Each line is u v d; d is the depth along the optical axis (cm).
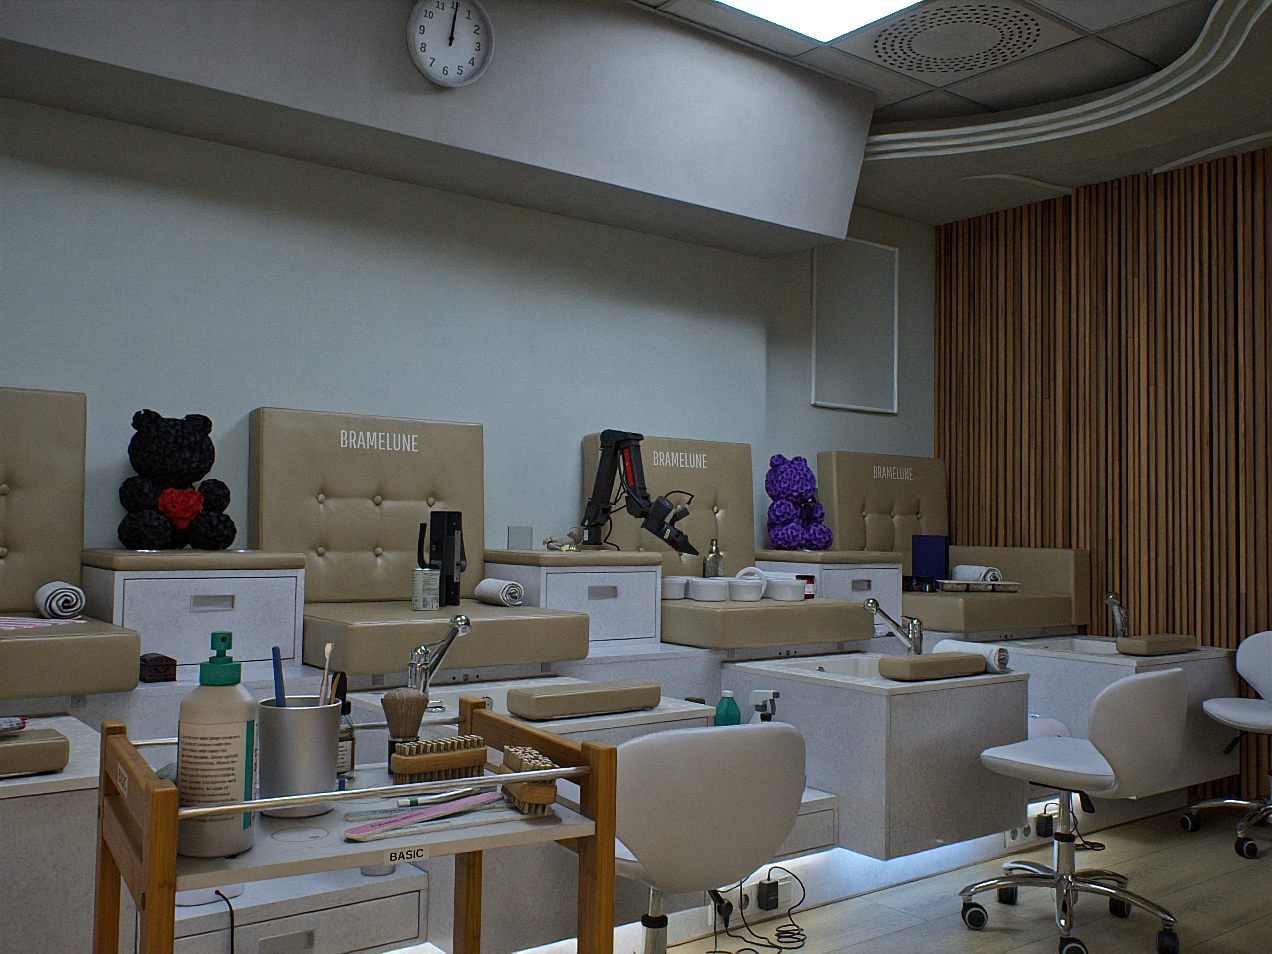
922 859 343.0
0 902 178.8
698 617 356.2
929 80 412.5
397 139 328.0
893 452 522.7
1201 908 319.0
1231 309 433.6
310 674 280.9
